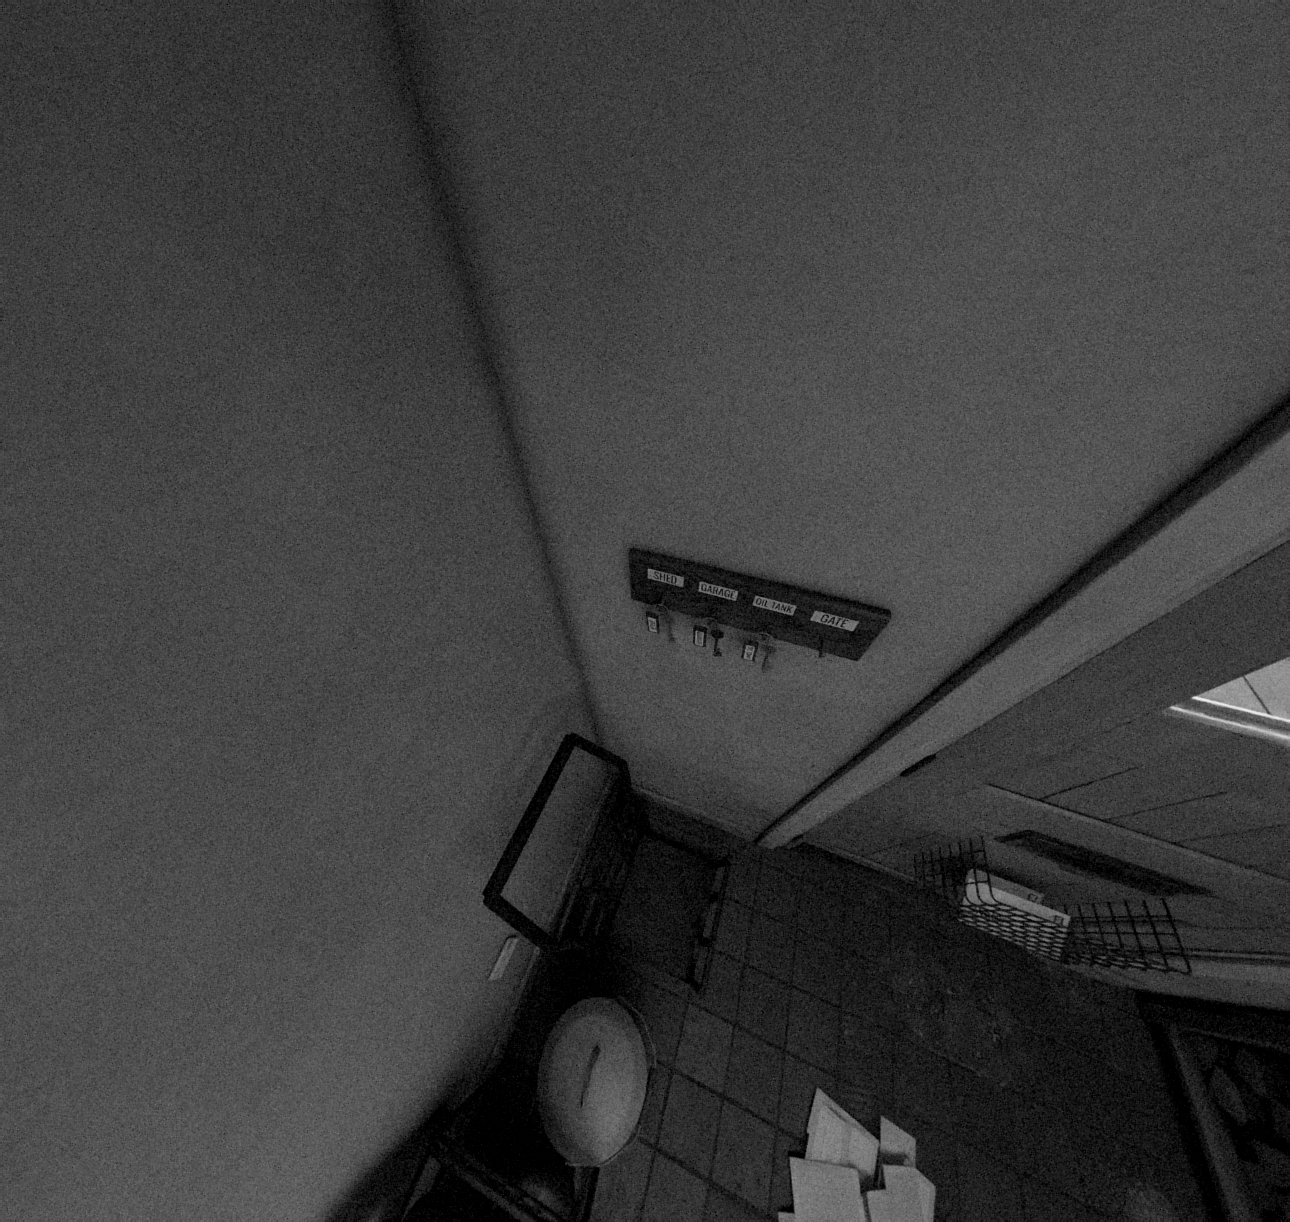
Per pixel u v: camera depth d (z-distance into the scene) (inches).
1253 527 11.29
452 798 22.63
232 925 12.72
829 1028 47.05
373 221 11.11
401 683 16.68
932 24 7.84
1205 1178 40.07
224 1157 14.79
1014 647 17.11
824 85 8.79
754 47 8.75
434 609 17.32
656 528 20.35
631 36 9.23
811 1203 38.54
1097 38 7.37
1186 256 8.78
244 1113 15.09
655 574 21.98
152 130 7.33
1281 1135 37.27
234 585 10.36
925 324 11.09
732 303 12.29
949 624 18.33
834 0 8.01
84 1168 10.72
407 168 11.56
